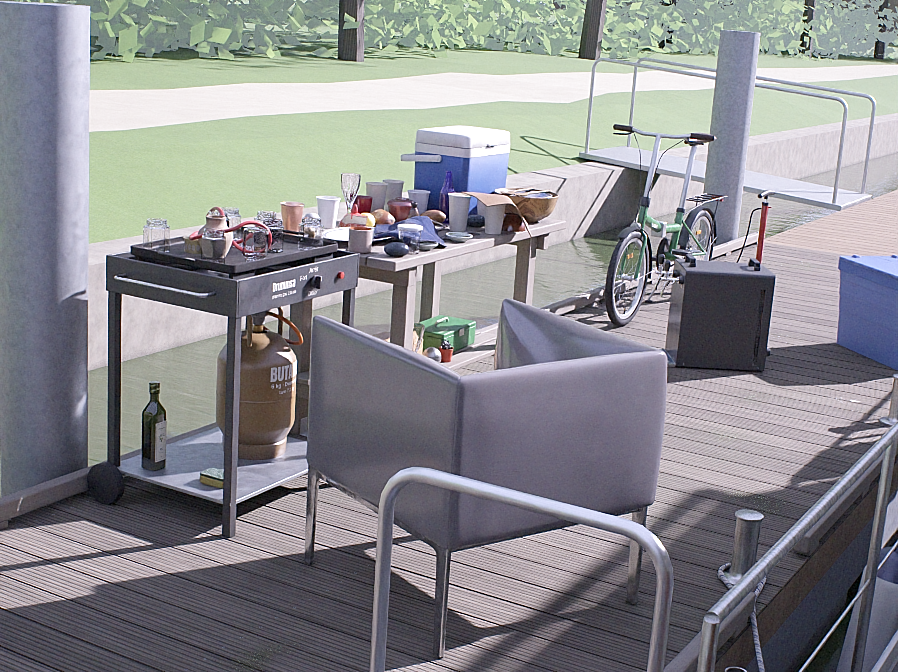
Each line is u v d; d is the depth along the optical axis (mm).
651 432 3633
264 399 4349
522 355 3915
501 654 3463
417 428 3364
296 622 3557
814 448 5295
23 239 4112
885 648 3970
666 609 1988
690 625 3691
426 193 5337
